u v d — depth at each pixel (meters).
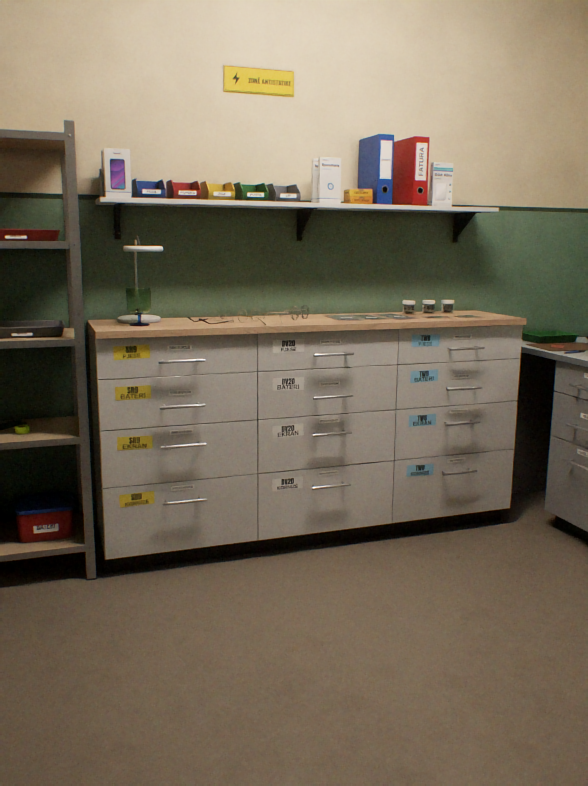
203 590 2.724
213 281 3.108
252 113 3.030
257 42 2.983
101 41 2.794
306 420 2.951
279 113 3.066
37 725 1.956
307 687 2.135
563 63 3.459
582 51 3.480
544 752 1.868
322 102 3.117
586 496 3.088
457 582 2.805
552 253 3.637
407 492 3.171
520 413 3.729
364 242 3.299
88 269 2.934
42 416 2.982
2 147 2.718
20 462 2.987
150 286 3.026
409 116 3.257
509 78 3.382
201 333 2.723
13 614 2.536
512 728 1.960
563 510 3.231
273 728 1.953
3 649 2.318
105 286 2.967
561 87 3.479
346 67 3.123
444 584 2.788
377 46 3.150
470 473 3.260
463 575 2.865
